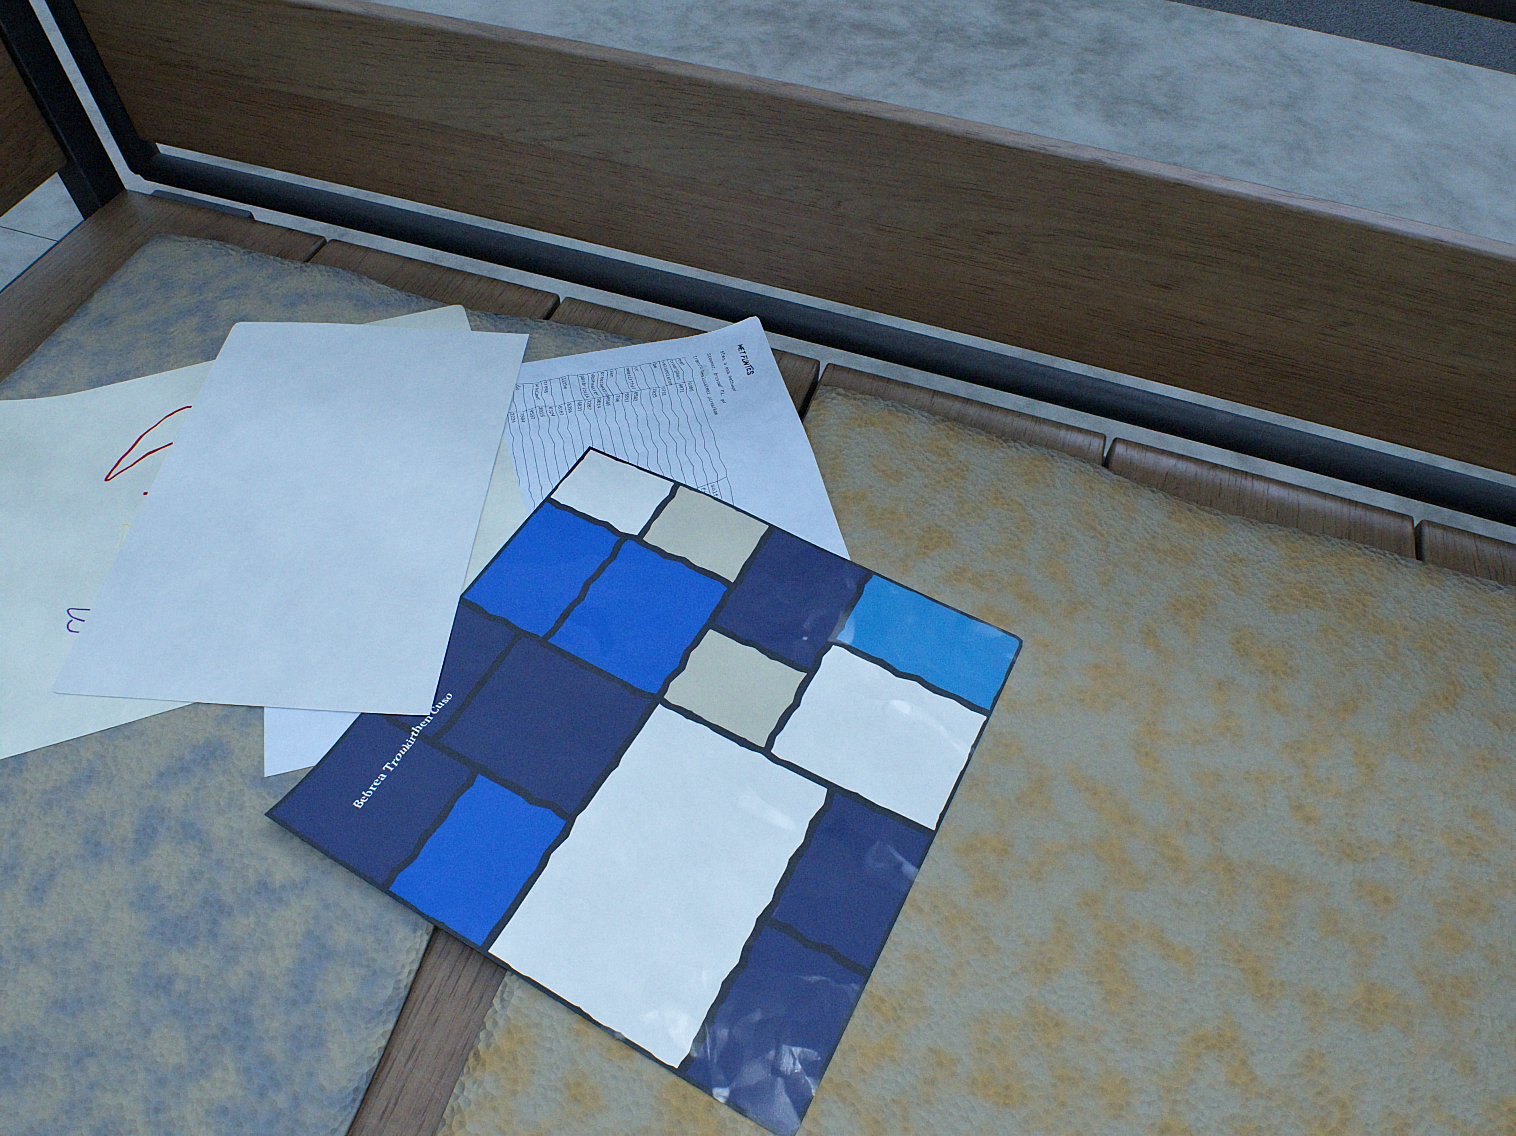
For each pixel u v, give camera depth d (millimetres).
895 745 533
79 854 489
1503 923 485
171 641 559
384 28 630
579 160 662
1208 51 1897
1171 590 597
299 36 656
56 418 655
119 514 610
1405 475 638
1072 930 479
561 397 675
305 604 573
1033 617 583
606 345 706
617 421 663
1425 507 1250
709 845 500
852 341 703
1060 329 641
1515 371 558
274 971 460
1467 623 589
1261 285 572
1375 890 494
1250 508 643
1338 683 563
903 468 647
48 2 694
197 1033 444
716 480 626
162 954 463
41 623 564
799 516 618
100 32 708
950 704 549
